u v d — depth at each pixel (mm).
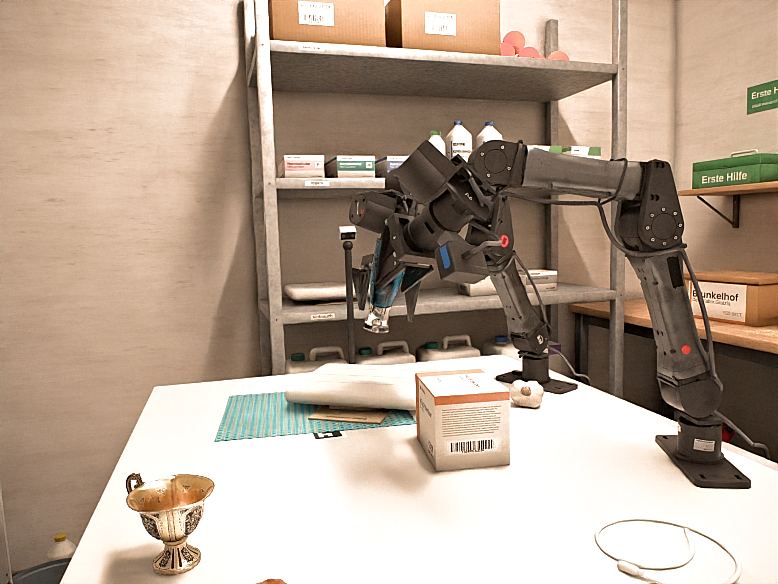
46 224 1816
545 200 849
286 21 1604
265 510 772
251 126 1921
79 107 1812
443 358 1864
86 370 1892
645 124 2449
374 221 1038
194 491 676
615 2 1858
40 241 1816
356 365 1367
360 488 831
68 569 642
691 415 844
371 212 1027
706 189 2070
